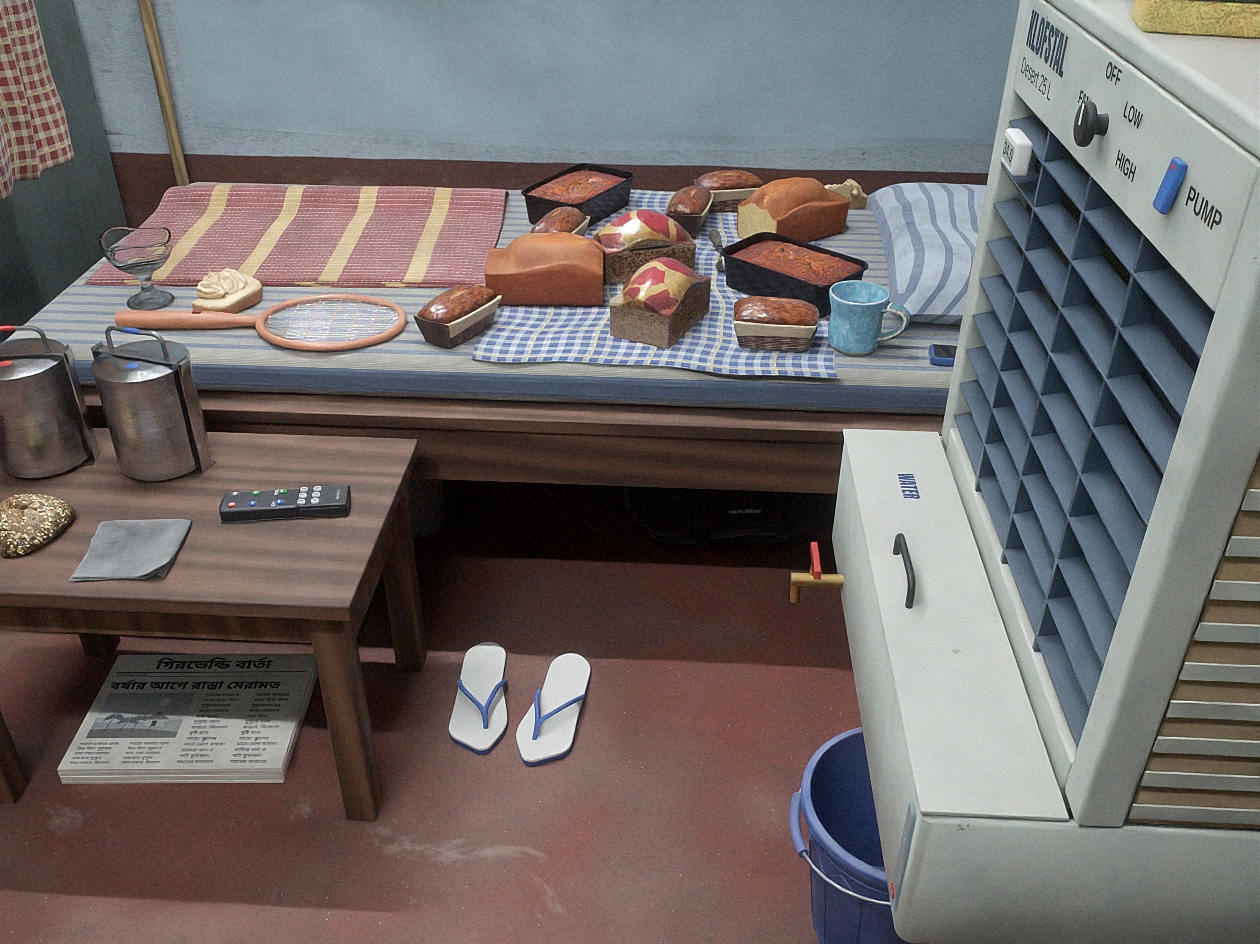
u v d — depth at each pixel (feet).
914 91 7.591
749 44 7.488
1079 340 2.796
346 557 4.796
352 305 6.102
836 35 7.426
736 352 5.750
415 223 7.215
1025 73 3.312
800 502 6.832
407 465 5.419
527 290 6.127
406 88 7.772
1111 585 2.594
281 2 7.511
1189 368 2.342
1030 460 3.202
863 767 4.857
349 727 4.986
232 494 5.055
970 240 6.215
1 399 5.021
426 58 7.655
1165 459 2.315
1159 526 2.284
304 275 6.479
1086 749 2.639
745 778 5.569
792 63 7.538
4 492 5.194
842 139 7.792
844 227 7.265
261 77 7.787
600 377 5.644
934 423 5.651
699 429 5.624
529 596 6.748
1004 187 3.602
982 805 2.726
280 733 5.675
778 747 5.743
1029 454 3.192
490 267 6.107
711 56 7.543
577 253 6.064
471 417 5.671
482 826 5.311
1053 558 3.099
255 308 6.165
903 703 3.016
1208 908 2.825
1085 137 2.639
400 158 8.042
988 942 2.948
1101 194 2.779
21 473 5.235
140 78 7.838
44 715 5.898
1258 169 1.944
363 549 4.845
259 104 7.889
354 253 6.785
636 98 7.720
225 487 5.241
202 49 7.707
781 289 6.157
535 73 7.668
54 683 6.098
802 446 5.667
